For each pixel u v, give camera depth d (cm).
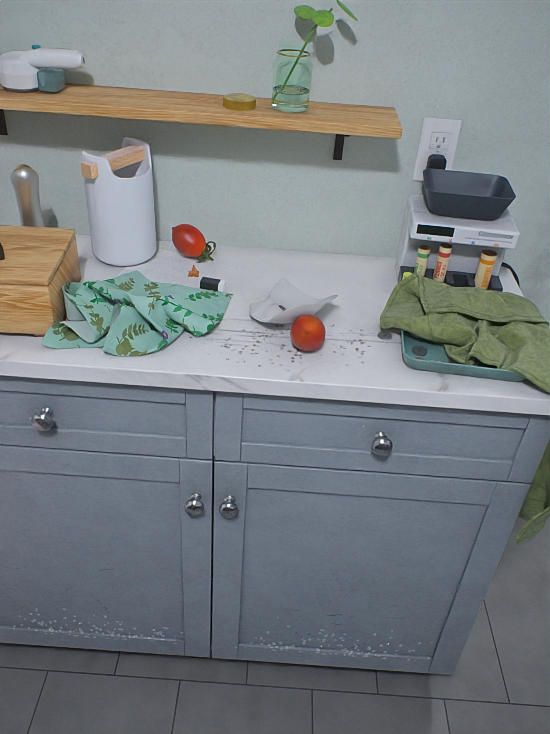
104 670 154.9
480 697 155.1
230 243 135.0
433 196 112.1
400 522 120.6
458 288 113.4
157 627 143.0
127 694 150.7
